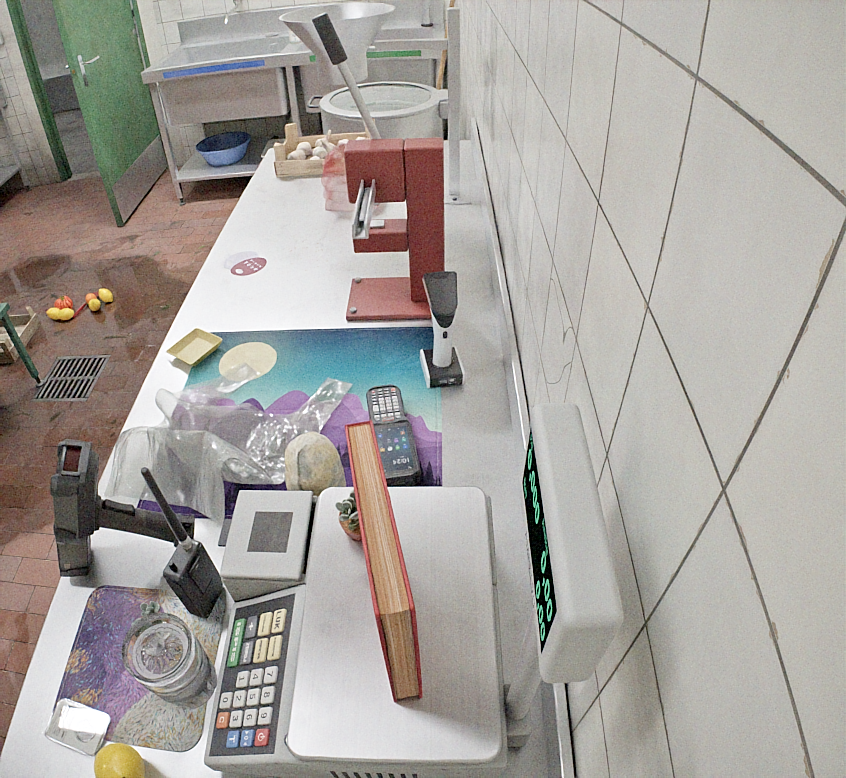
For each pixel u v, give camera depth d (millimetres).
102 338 2594
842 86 161
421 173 1023
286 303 1253
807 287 197
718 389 278
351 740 530
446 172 1714
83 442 701
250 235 1478
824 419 189
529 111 812
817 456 193
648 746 349
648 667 364
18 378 2414
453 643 602
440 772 537
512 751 621
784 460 216
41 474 2013
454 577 659
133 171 3489
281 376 1085
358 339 1155
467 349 1127
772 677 213
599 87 454
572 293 600
